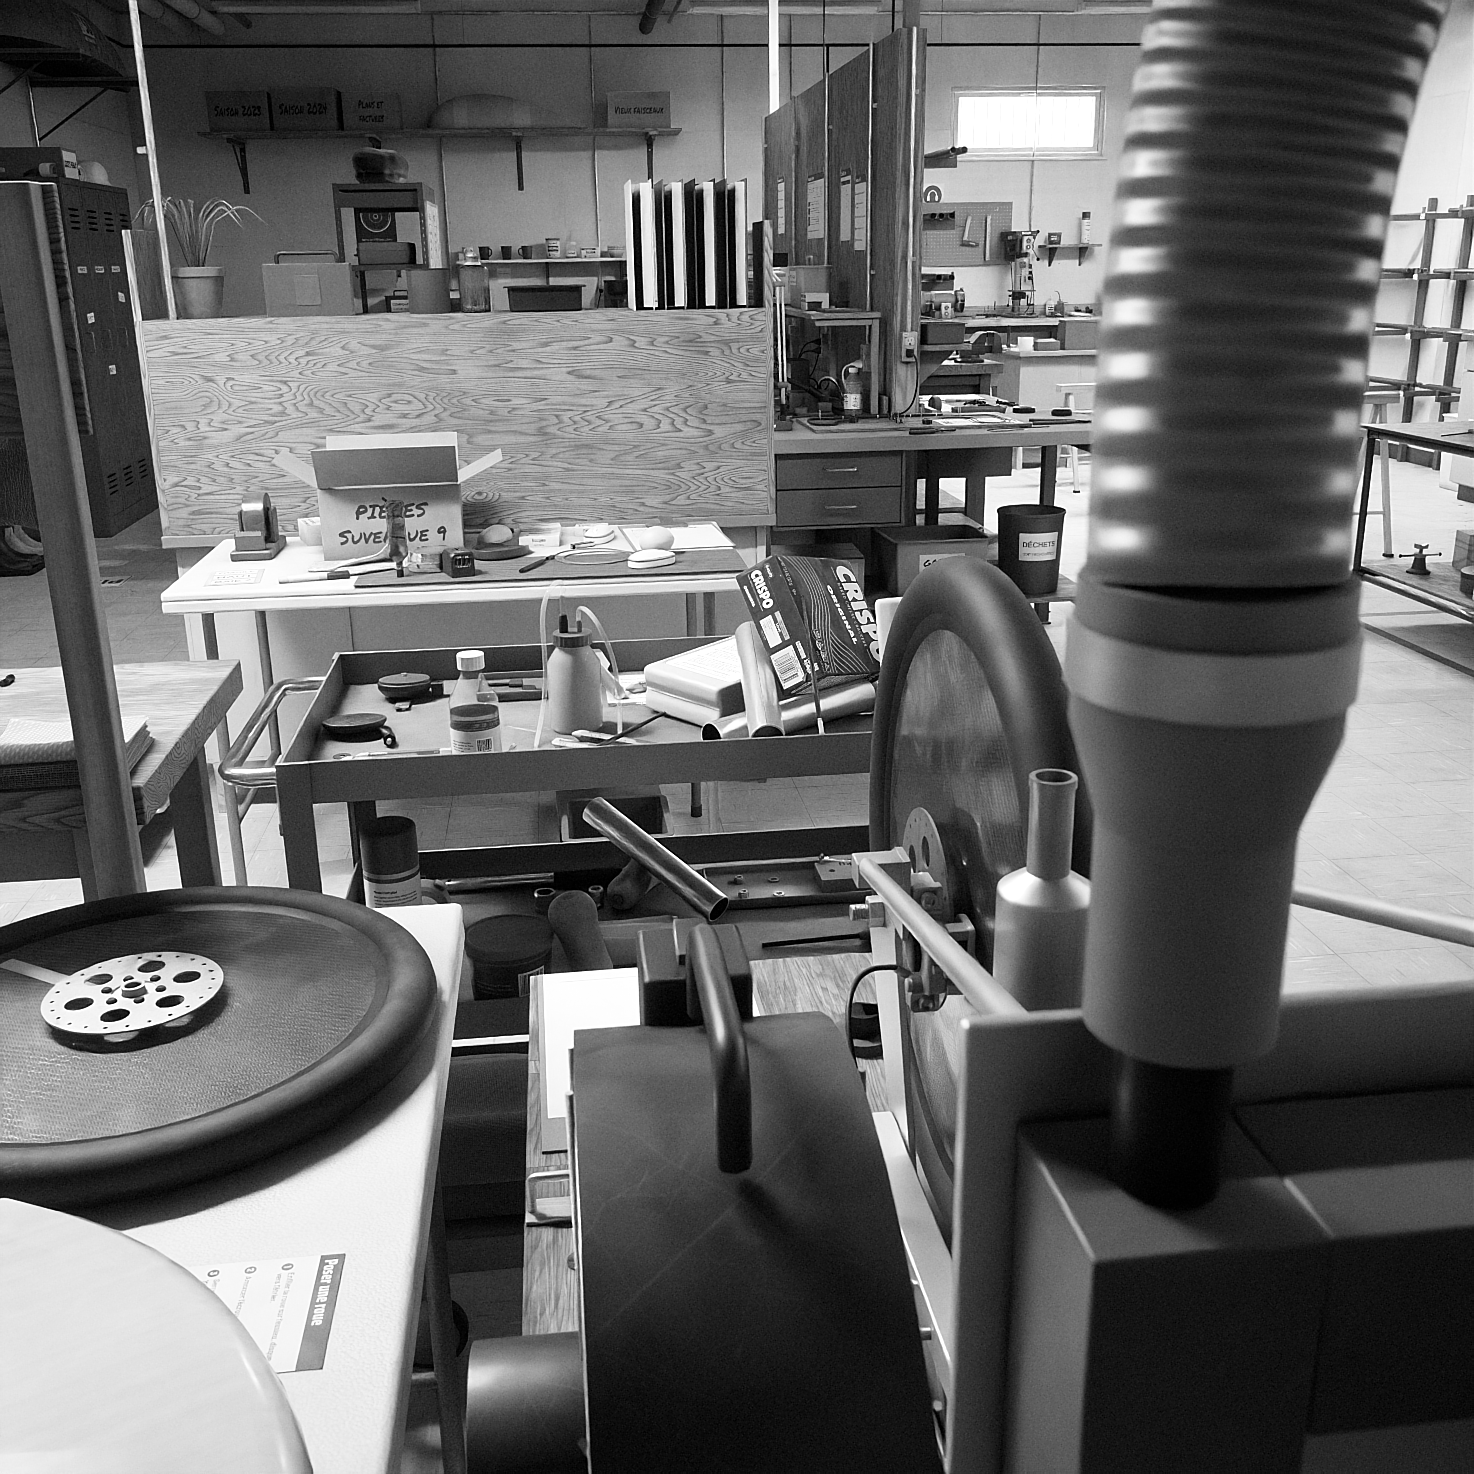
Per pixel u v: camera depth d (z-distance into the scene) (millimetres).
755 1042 543
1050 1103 270
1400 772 3968
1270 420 199
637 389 3564
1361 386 206
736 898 2046
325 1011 1197
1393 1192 248
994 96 10954
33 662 5334
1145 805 218
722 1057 461
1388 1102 274
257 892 1407
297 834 1597
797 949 1899
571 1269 1119
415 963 1257
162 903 1398
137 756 1615
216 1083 1094
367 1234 973
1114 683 213
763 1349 435
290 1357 863
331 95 9999
